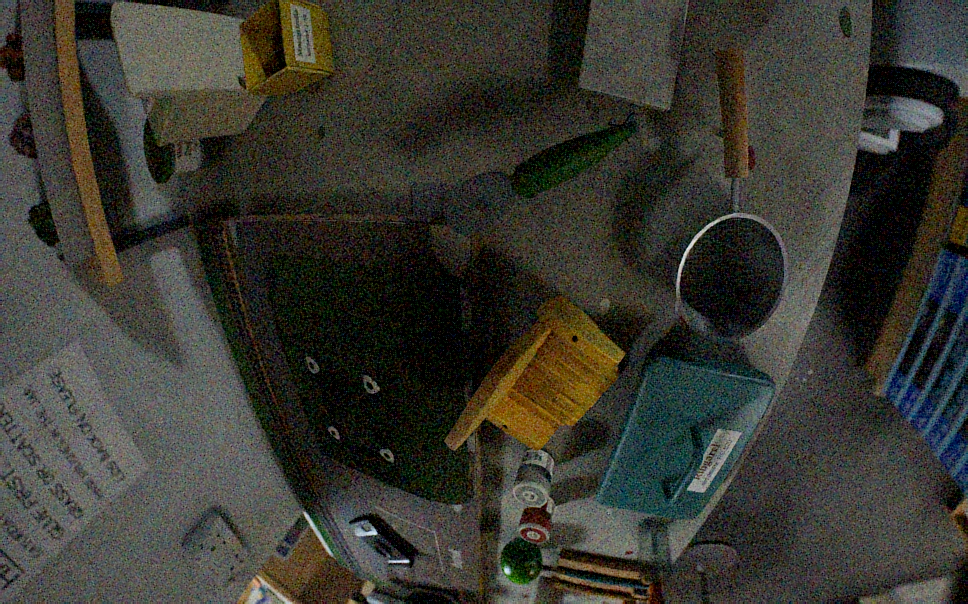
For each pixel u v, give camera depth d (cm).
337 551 60.5
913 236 53.4
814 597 123.6
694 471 18.3
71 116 12.9
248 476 50.6
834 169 12.8
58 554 16.5
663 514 24.4
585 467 28.3
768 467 103.2
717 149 15.5
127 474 28.1
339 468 40.1
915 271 53.2
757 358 19.0
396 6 17.9
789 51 11.5
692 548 132.6
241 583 46.0
